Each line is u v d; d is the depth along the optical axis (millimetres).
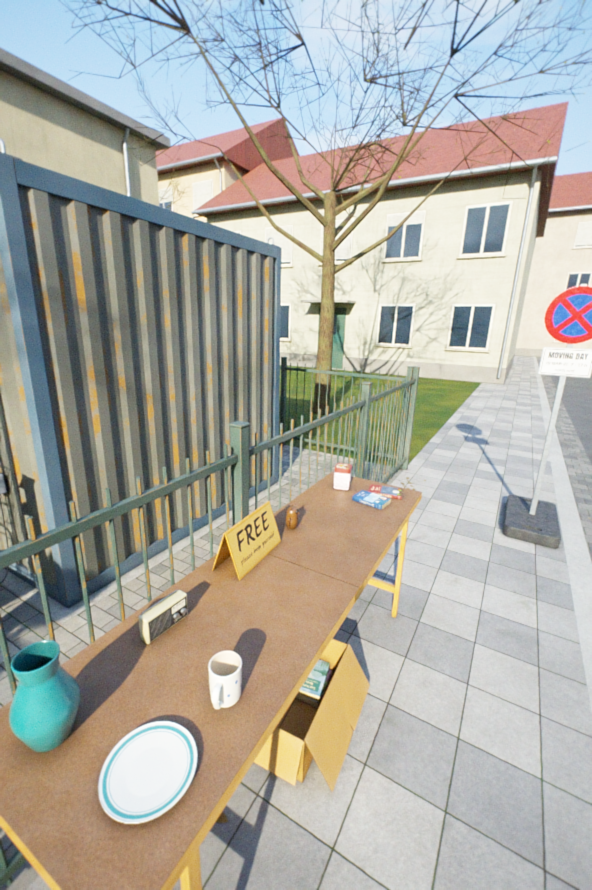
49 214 1861
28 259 1814
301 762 1428
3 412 2137
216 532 3169
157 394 2602
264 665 1071
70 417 2116
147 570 1362
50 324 1951
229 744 868
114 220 2143
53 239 1894
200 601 1309
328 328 7032
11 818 729
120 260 2213
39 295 1898
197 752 850
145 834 712
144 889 644
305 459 4940
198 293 2790
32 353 1895
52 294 1932
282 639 1161
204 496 3197
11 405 2106
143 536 1322
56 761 825
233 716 930
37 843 696
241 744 869
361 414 3078
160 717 923
